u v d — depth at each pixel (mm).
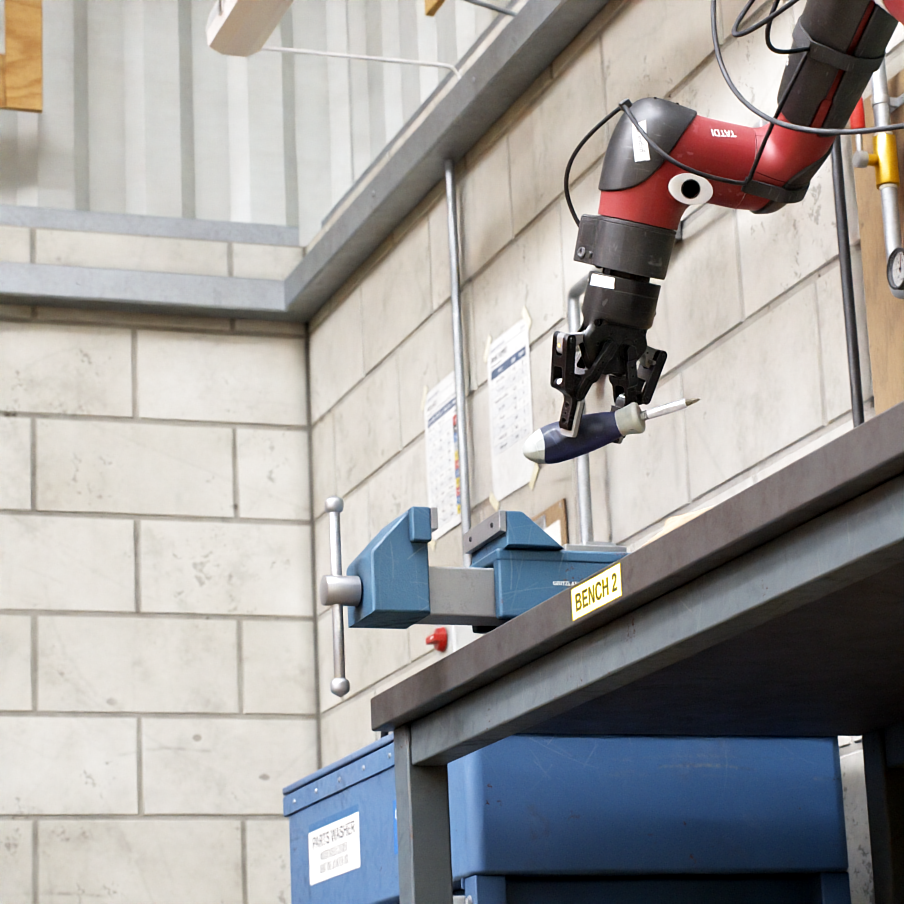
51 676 5656
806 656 2744
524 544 2909
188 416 5905
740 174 2694
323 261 5681
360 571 2891
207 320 5979
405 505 5326
